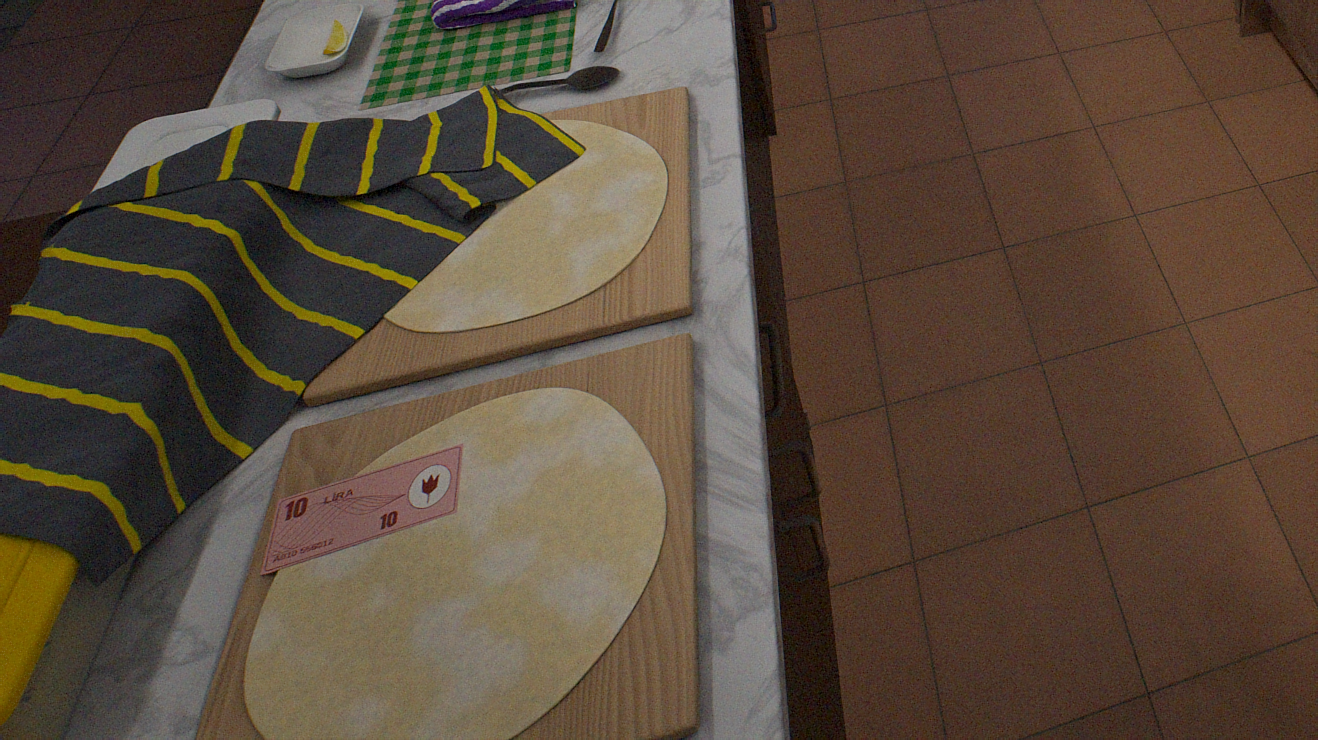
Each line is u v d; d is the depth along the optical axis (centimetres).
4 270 224.9
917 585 172.4
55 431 83.9
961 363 205.9
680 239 108.9
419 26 140.8
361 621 78.9
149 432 85.4
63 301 93.8
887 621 167.9
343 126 117.5
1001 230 233.1
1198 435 193.4
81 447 82.9
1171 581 172.6
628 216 111.1
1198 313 215.1
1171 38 287.7
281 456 91.6
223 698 75.1
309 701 74.6
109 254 98.5
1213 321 213.5
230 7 301.6
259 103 115.7
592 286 103.7
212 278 97.4
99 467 81.5
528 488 87.2
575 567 82.0
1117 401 199.1
